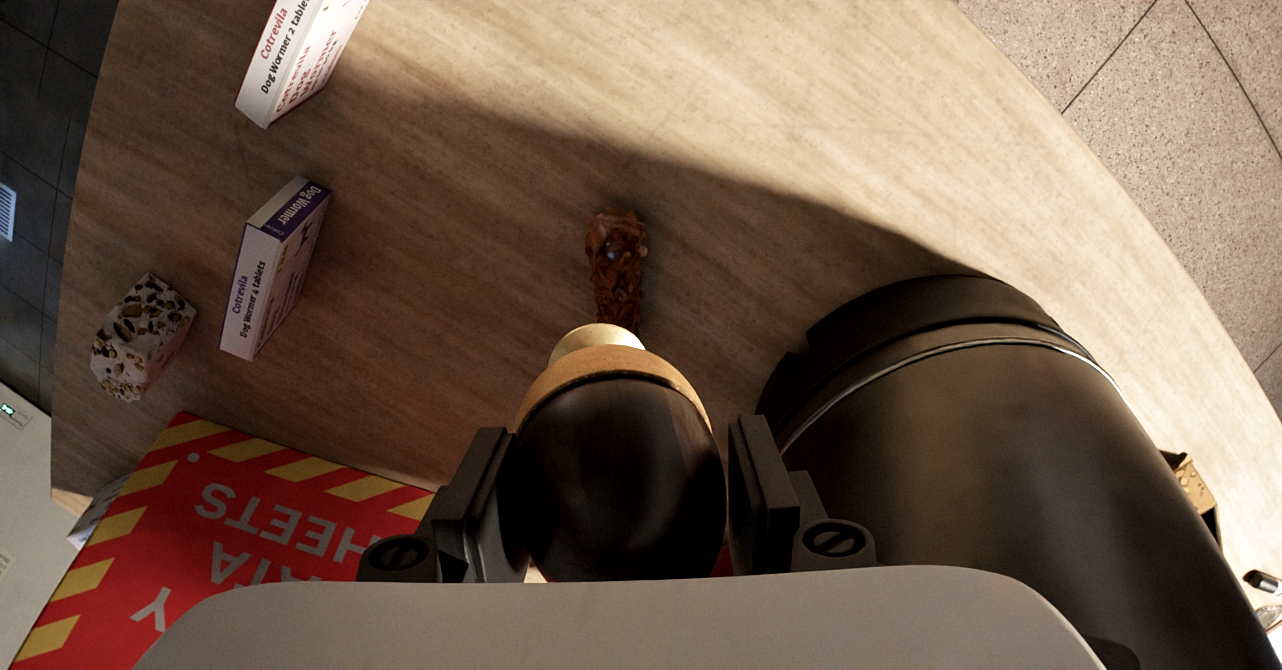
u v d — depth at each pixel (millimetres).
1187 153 1106
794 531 107
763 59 313
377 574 98
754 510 109
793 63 313
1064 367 286
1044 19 1016
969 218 348
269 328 360
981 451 252
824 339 371
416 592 70
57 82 1151
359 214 369
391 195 362
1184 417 412
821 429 322
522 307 396
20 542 1359
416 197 362
